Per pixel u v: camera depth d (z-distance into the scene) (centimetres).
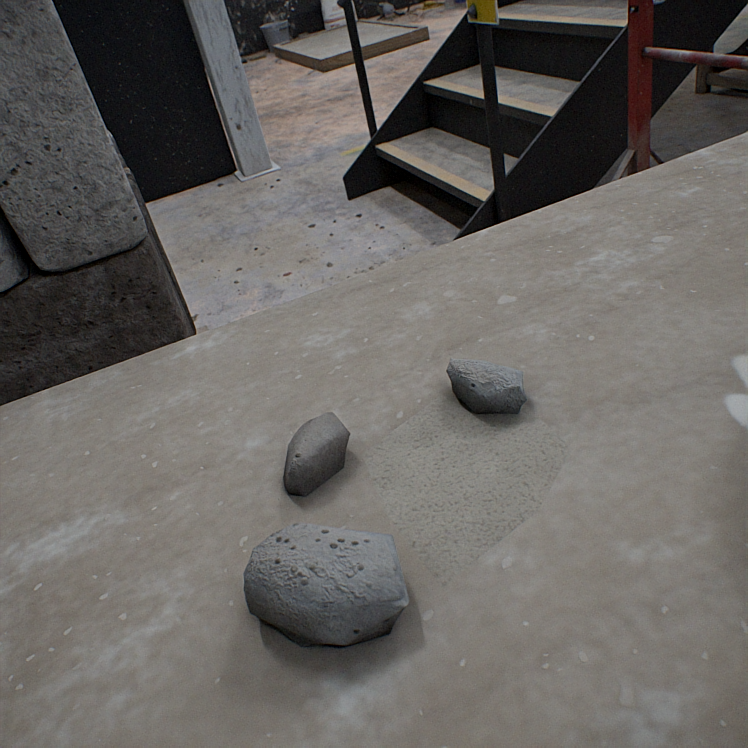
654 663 25.0
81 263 60.0
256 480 38.0
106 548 36.2
